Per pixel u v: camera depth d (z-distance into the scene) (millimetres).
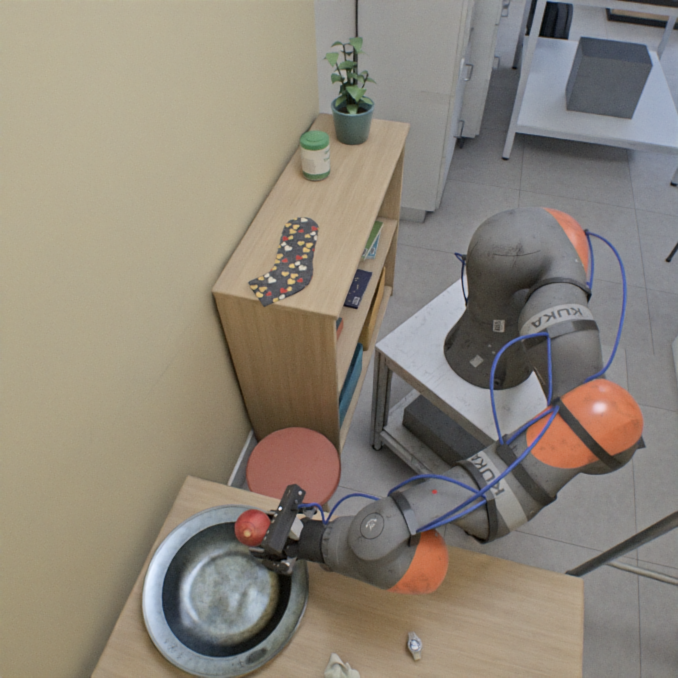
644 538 1019
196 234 1141
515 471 811
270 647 946
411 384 1383
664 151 2670
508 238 1033
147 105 877
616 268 2394
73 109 716
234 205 1298
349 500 1728
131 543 1127
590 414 778
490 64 2646
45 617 874
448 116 2169
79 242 788
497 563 1077
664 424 1875
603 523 1654
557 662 956
